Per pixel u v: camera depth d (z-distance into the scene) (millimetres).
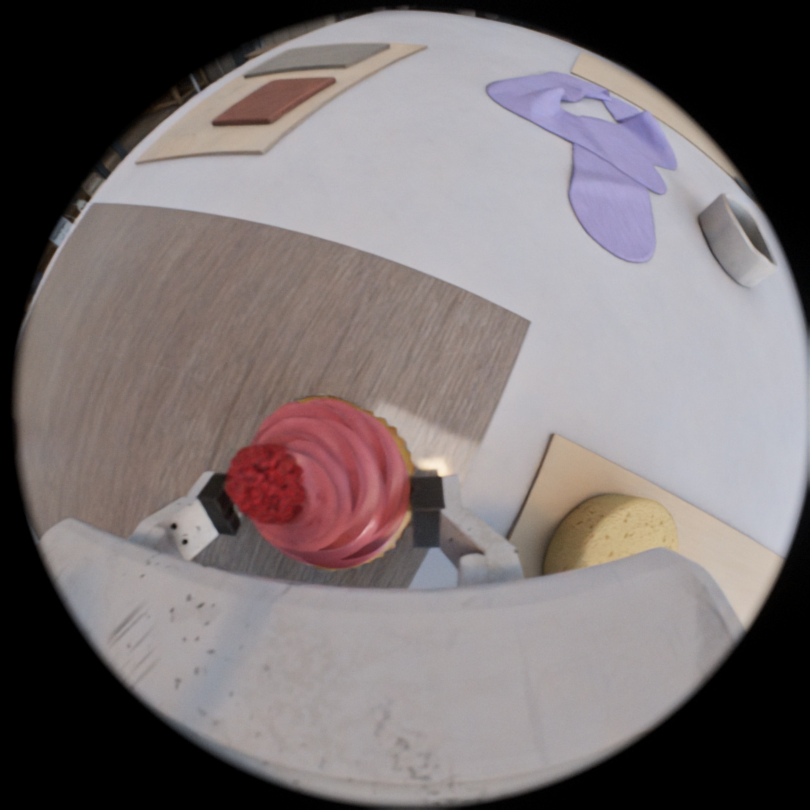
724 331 151
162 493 133
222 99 199
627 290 153
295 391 142
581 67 227
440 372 144
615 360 146
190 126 190
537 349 146
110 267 161
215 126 184
